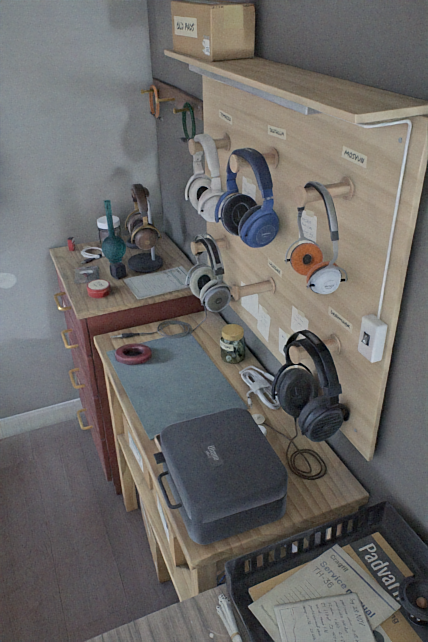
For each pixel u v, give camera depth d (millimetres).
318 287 980
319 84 942
